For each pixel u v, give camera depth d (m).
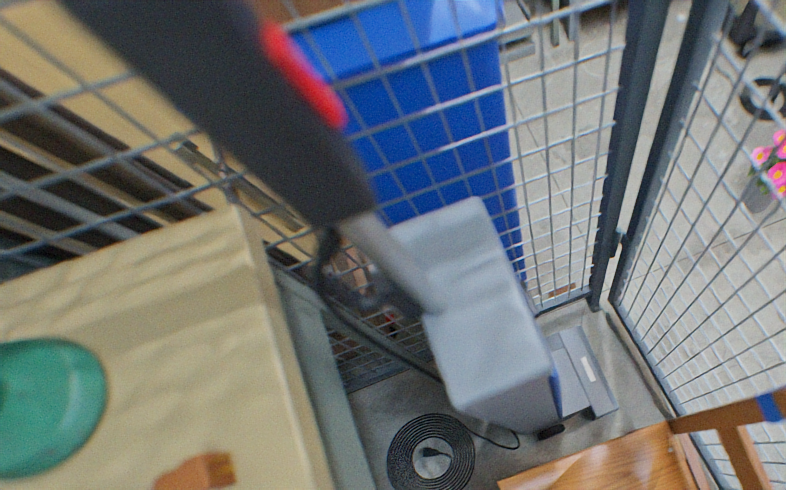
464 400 0.331
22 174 0.430
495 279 0.355
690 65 0.401
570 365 0.993
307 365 0.389
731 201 1.219
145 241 0.331
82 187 0.441
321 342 0.436
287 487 0.285
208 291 0.321
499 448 1.041
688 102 0.451
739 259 1.173
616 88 0.461
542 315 1.129
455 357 0.338
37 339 0.290
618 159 0.560
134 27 0.104
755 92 0.360
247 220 0.349
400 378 1.084
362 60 0.360
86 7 0.097
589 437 1.049
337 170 0.167
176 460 0.289
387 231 0.235
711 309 1.135
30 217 0.470
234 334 0.312
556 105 1.301
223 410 0.298
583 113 1.294
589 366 1.001
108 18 0.100
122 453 0.290
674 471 0.593
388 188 0.519
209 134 0.135
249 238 0.340
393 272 0.261
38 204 0.441
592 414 0.997
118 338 0.311
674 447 0.601
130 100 0.563
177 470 0.262
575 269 1.163
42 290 0.320
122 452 0.291
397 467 1.025
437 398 1.072
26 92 0.406
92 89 0.273
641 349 1.010
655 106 1.301
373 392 1.075
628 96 0.460
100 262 0.326
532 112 1.294
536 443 1.045
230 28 0.112
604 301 1.140
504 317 0.346
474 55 0.401
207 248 0.330
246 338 0.311
